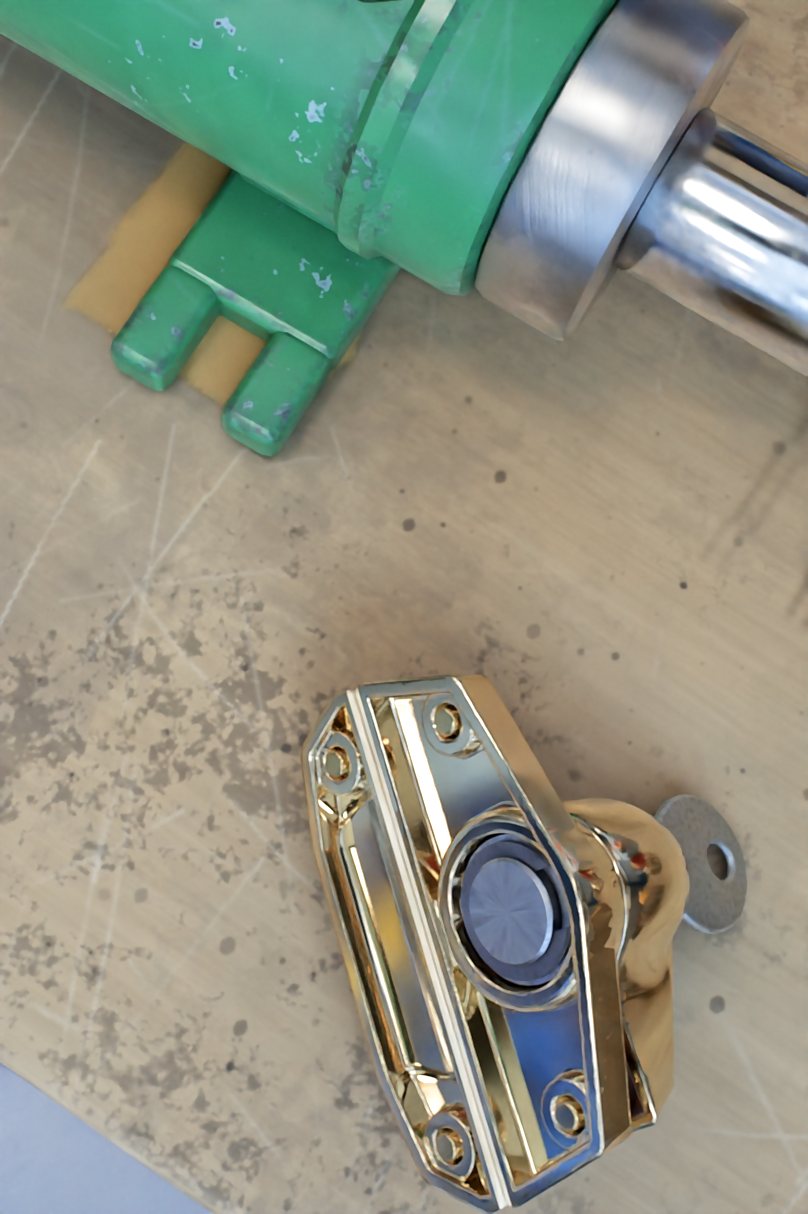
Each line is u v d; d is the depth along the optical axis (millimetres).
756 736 223
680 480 231
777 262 190
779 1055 212
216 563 223
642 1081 182
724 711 223
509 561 226
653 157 179
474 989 191
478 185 184
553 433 232
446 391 232
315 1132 205
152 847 212
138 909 210
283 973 210
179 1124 204
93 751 215
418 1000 198
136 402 228
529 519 228
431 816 196
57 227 234
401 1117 197
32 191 235
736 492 232
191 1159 203
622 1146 208
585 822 186
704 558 229
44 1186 1019
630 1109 185
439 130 182
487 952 187
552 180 182
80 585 221
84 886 210
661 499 230
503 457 230
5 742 214
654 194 191
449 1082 196
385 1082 199
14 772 213
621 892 182
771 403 236
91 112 239
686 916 204
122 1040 206
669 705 223
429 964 192
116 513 223
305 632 221
